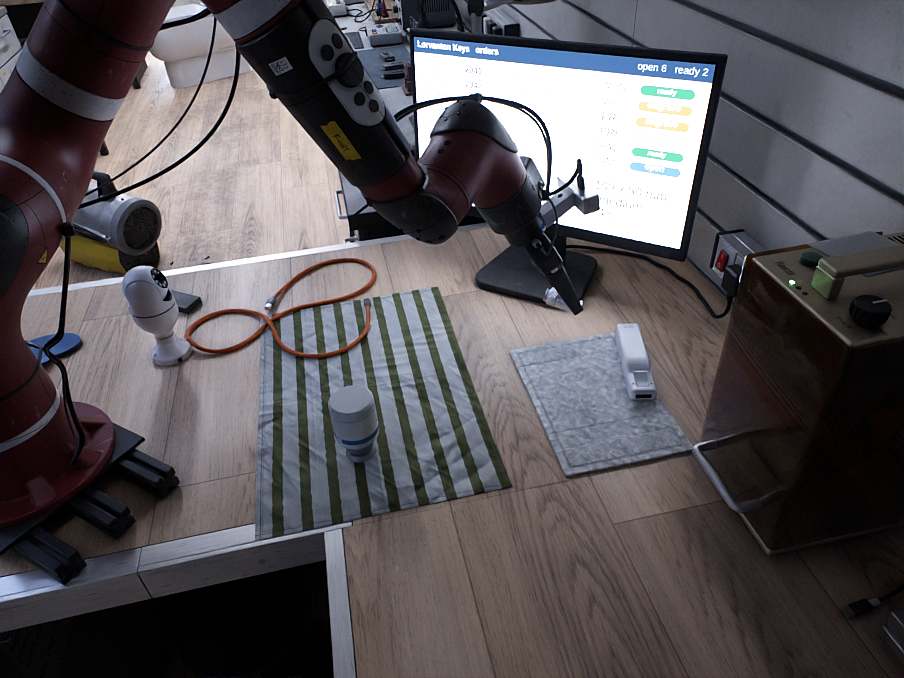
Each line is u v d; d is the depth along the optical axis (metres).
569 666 0.669
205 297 1.232
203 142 0.939
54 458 0.825
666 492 0.830
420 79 1.130
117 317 1.195
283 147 3.969
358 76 0.653
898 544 0.759
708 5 1.047
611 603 0.719
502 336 1.094
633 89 0.966
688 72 0.919
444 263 1.283
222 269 1.307
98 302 1.237
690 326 1.089
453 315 1.147
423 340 1.095
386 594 0.741
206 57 4.983
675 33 1.153
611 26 1.412
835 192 0.850
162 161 3.890
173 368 1.073
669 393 0.968
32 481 0.810
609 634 0.692
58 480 0.833
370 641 0.700
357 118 0.671
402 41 2.375
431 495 0.844
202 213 3.339
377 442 0.920
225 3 0.591
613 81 0.974
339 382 1.023
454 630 0.704
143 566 0.787
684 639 0.685
